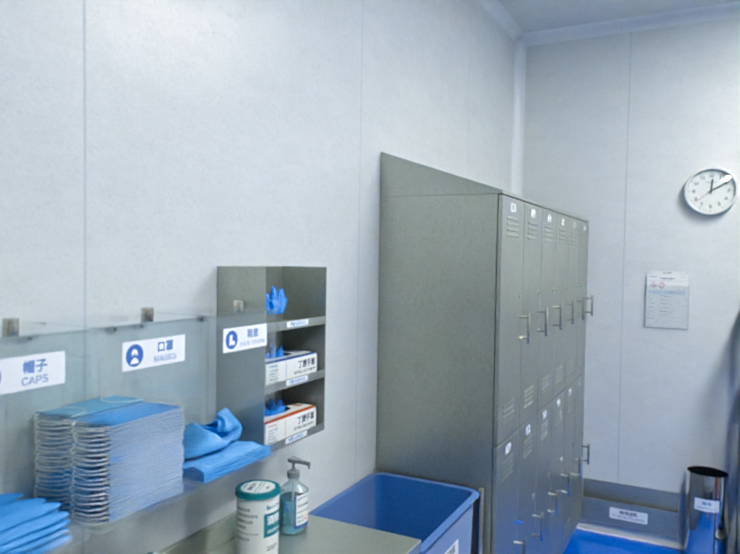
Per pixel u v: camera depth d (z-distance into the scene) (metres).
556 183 4.003
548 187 4.025
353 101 2.275
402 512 2.410
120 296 1.400
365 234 2.383
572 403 3.559
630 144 3.811
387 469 2.486
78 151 1.299
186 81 1.556
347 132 2.244
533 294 2.701
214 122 1.647
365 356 2.412
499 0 3.521
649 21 3.745
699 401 3.679
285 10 1.903
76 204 1.298
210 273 1.649
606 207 3.877
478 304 2.310
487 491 2.311
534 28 3.935
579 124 3.936
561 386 3.277
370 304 2.435
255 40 1.784
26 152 1.202
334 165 2.174
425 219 2.394
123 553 1.431
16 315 1.194
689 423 3.704
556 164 4.001
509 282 2.372
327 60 2.116
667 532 3.729
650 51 3.755
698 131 3.653
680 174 3.697
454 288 2.349
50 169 1.246
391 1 2.517
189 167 1.572
